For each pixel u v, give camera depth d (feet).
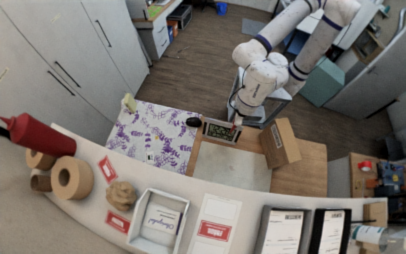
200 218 0.945
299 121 5.941
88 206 0.922
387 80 3.205
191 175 2.276
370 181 2.116
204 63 7.362
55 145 0.880
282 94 3.695
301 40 7.829
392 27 3.055
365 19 3.475
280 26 1.602
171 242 0.846
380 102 4.239
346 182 2.530
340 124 5.895
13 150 1.219
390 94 3.566
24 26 1.206
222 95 6.460
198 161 2.380
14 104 1.431
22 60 1.408
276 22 1.619
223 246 0.843
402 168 2.034
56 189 0.786
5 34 0.913
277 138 1.969
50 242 0.435
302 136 5.612
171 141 2.518
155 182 1.062
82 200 0.938
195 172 2.298
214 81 6.815
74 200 0.926
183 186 1.056
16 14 0.957
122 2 3.482
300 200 0.981
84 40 2.773
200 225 0.918
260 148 2.486
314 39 1.901
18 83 1.443
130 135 2.547
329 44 1.775
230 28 9.110
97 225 0.858
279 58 3.029
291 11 1.523
